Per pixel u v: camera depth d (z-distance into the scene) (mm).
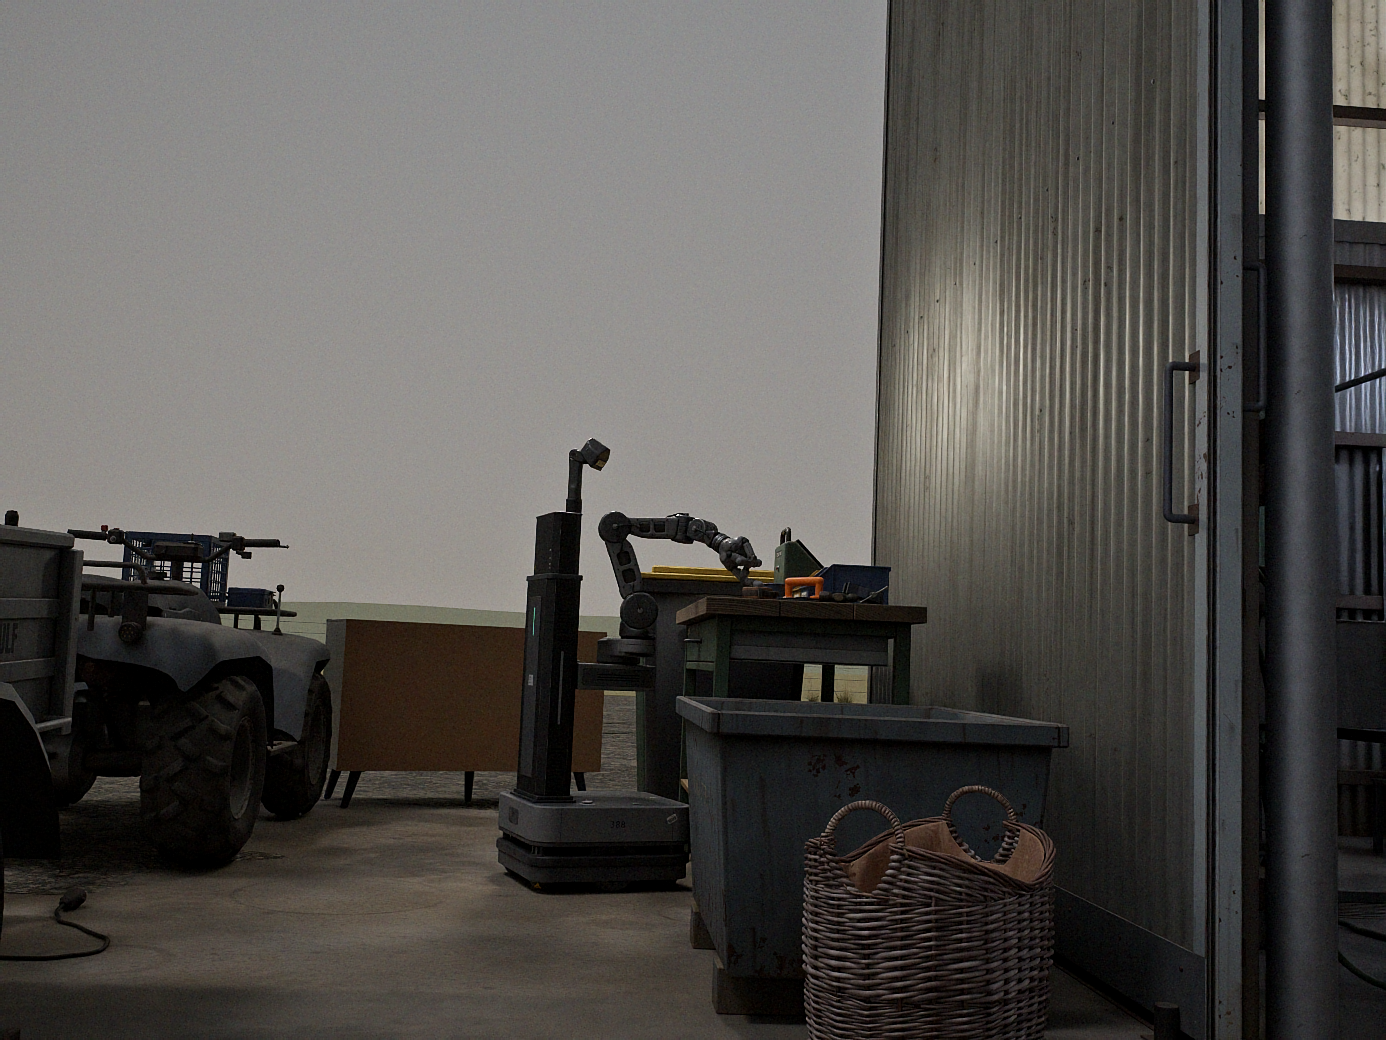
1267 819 2627
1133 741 2894
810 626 3663
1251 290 2780
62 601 2563
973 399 4276
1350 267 6566
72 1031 2359
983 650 3992
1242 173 2643
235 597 5542
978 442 4190
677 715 4896
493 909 3650
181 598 4970
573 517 4134
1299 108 2710
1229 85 2656
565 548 4117
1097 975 2988
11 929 3149
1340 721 3388
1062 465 3418
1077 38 3458
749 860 2592
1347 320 6643
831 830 2109
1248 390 2764
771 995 2670
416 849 4687
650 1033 2504
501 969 2961
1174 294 2778
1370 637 3403
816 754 2604
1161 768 2743
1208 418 2586
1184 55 2812
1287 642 2614
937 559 4611
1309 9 2726
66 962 2855
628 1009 2669
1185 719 2624
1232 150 2643
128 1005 2542
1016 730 2611
